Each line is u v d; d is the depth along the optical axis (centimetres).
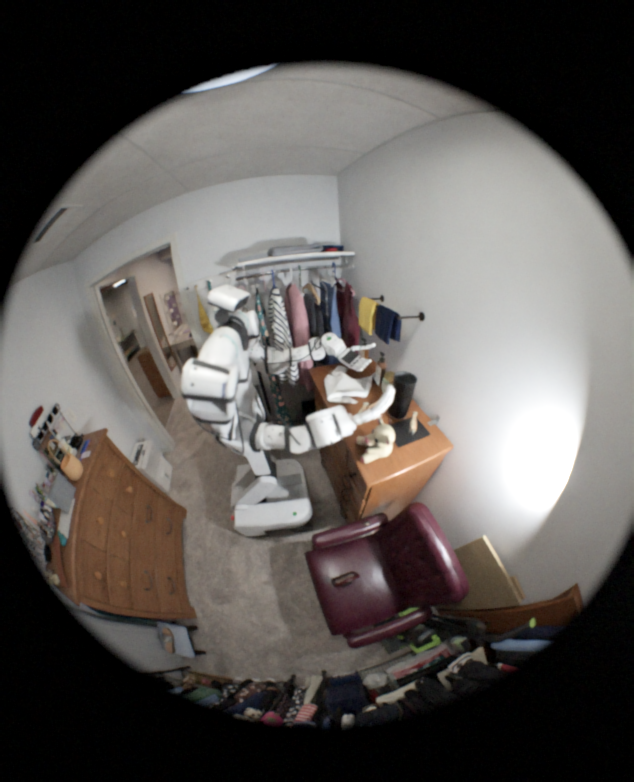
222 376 44.6
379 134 34.9
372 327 105.8
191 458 192.0
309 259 134.5
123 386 133.7
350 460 87.6
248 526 110.3
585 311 16.6
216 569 106.6
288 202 101.1
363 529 89.1
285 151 52.5
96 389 100.5
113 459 77.0
